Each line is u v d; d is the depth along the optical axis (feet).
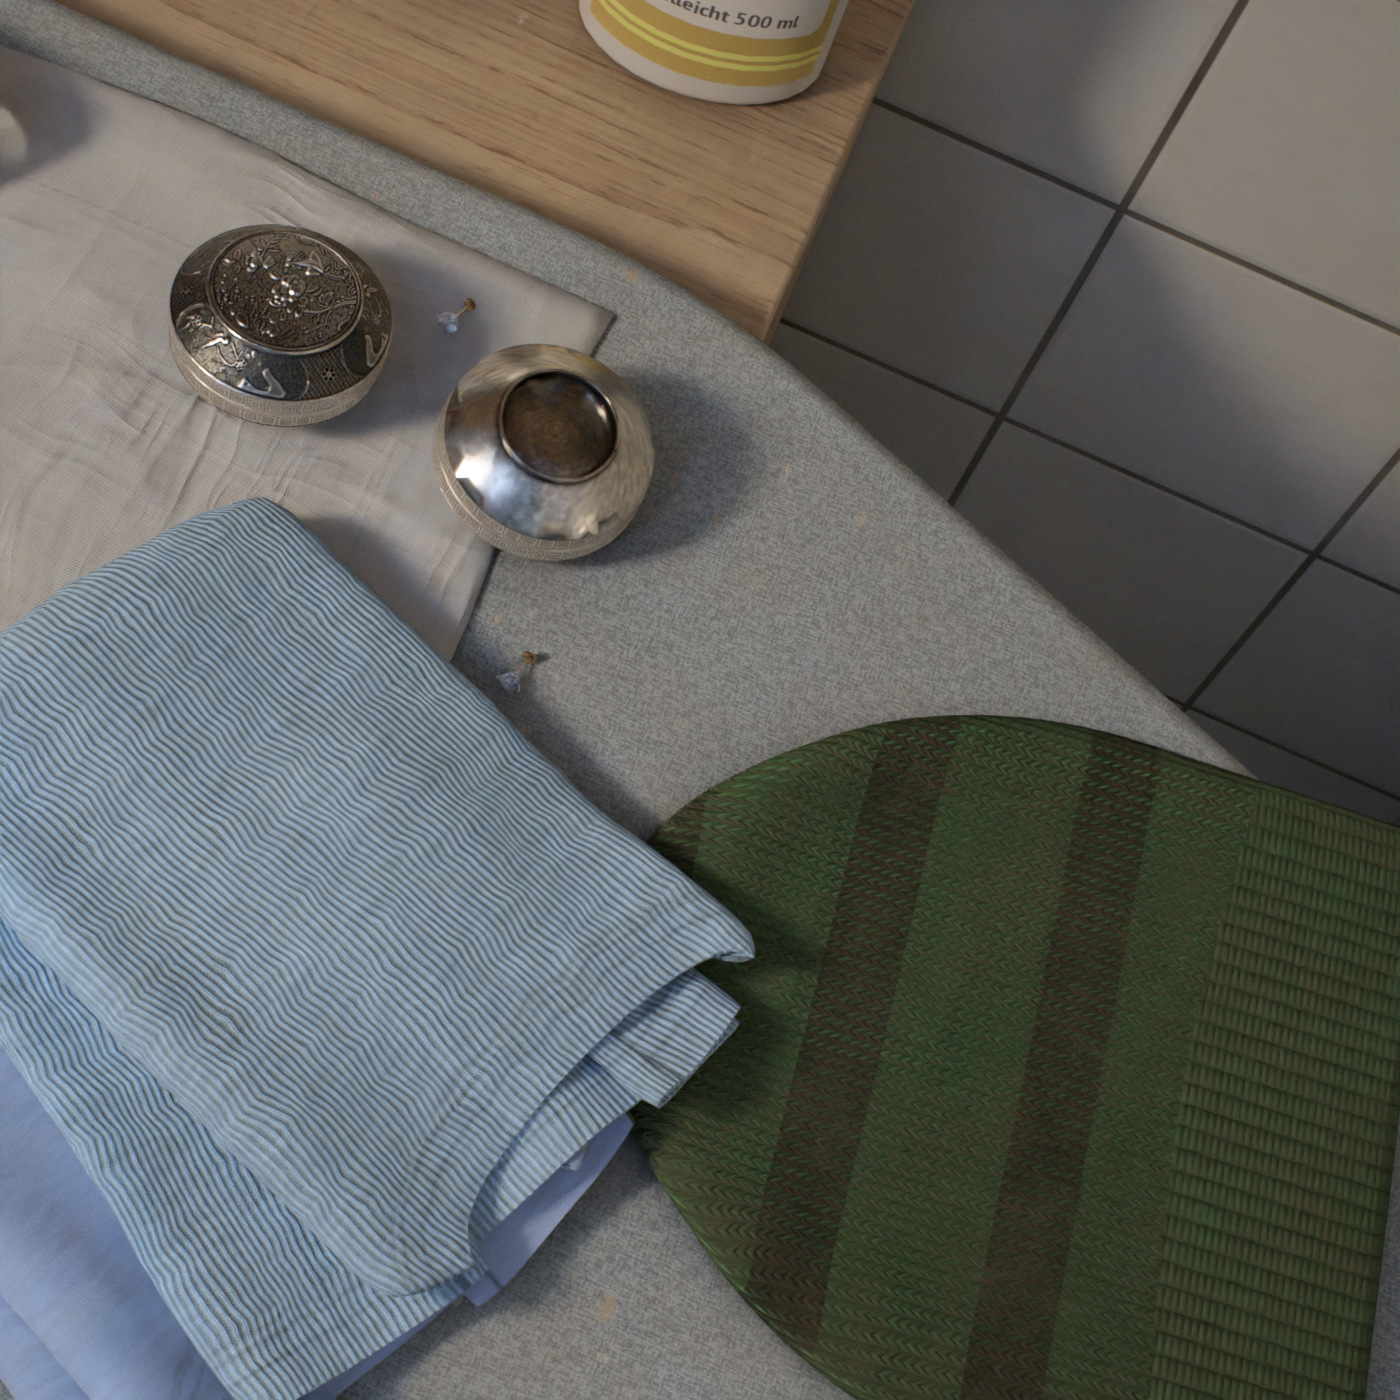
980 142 3.388
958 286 3.628
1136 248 3.448
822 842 2.388
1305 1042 2.401
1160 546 3.948
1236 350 3.541
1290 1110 2.367
